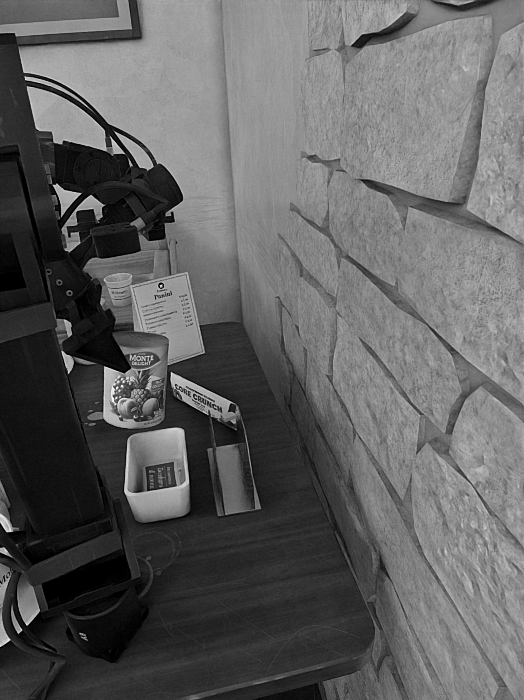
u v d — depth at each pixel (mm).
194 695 373
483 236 277
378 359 481
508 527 285
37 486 321
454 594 364
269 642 408
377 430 503
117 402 564
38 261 247
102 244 494
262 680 382
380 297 445
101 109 1366
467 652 357
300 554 488
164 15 1285
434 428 387
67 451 316
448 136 299
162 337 600
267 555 488
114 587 383
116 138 632
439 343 349
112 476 602
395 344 426
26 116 230
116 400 564
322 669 391
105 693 375
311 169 613
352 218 489
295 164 723
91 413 725
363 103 421
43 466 314
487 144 266
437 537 386
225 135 1459
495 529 297
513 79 239
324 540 502
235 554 491
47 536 344
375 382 489
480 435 308
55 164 599
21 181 227
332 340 621
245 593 451
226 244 1619
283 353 985
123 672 390
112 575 396
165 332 833
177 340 847
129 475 536
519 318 254
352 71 443
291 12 637
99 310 479
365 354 510
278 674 384
